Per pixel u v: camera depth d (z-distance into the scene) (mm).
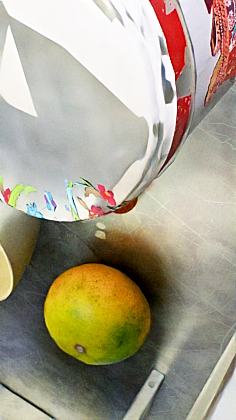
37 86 160
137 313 404
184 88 155
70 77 153
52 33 147
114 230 414
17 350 602
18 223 388
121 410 563
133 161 159
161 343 465
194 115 173
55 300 409
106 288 399
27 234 397
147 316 414
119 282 406
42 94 161
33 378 622
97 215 179
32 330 561
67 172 175
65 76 153
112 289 400
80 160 169
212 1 164
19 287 526
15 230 384
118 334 398
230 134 318
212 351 437
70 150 169
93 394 573
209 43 165
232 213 350
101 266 420
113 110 152
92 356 407
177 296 421
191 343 445
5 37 156
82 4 138
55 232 451
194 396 485
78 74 151
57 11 143
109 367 528
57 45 149
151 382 479
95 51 144
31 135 173
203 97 173
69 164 172
